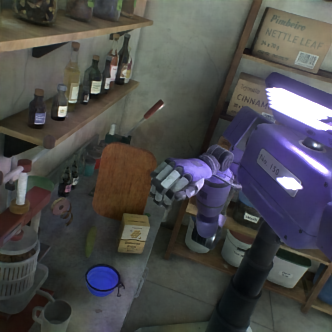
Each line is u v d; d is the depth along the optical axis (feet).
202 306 8.363
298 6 7.700
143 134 9.517
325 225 3.663
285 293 9.077
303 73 6.944
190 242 9.429
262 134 4.811
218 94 8.709
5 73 3.782
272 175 4.546
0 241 2.926
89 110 4.901
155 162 5.148
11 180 4.164
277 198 4.447
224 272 9.169
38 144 3.806
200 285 8.922
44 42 2.971
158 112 9.189
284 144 4.413
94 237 5.032
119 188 5.402
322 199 3.819
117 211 5.591
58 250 4.788
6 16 3.168
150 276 8.713
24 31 2.895
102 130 7.987
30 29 3.019
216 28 8.146
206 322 7.282
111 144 5.090
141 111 9.269
